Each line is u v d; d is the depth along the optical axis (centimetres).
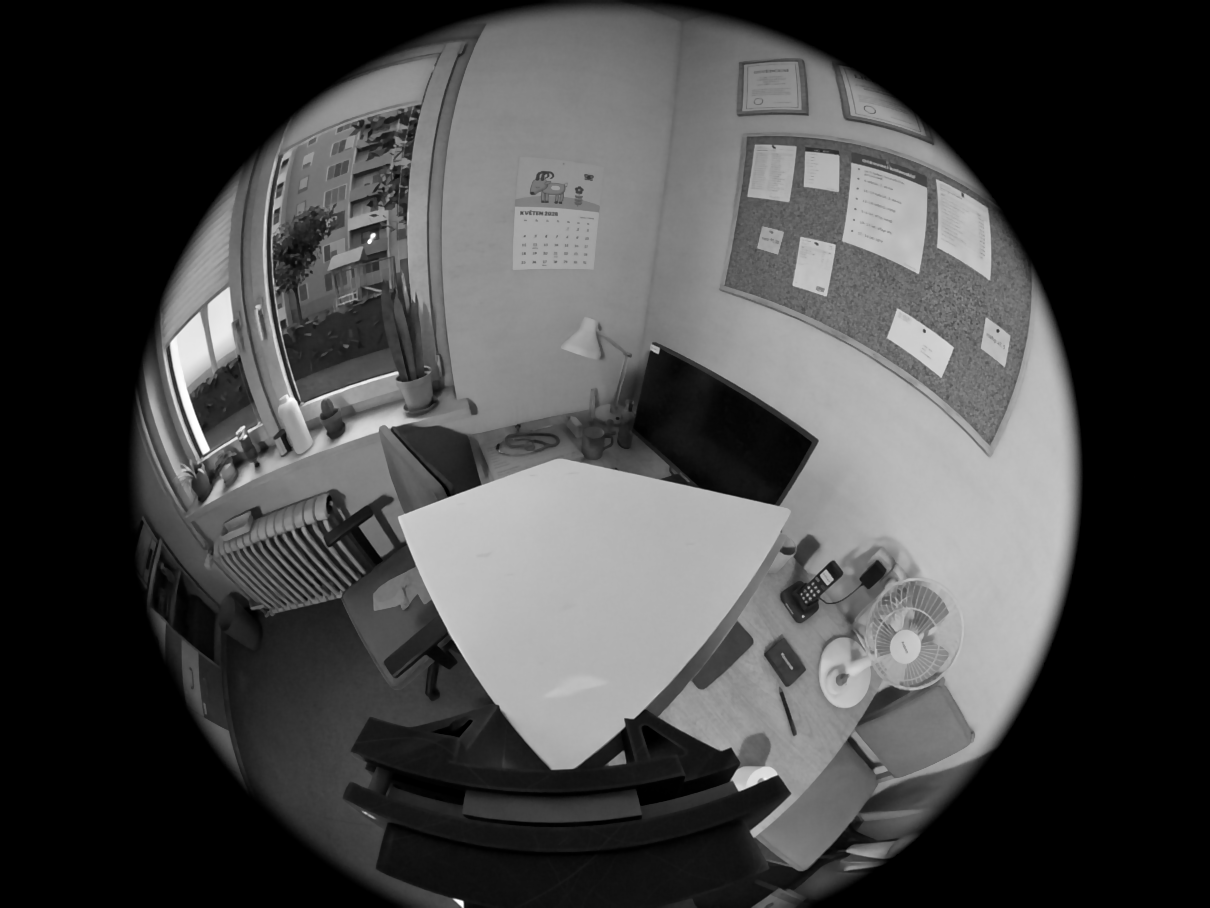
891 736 32.0
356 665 90.1
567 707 9.3
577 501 28.3
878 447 51.1
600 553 19.7
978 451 25.5
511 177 56.5
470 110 30.9
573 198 69.7
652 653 11.6
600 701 9.5
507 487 34.2
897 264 29.5
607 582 16.8
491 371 100.2
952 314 22.4
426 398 89.3
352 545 95.0
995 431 19.7
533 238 74.8
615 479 32.8
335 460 83.7
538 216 70.0
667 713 46.6
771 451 59.2
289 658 73.8
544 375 112.3
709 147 51.6
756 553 17.2
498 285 81.0
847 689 43.2
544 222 72.3
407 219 56.2
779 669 51.4
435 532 24.6
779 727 41.6
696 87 33.4
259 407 57.1
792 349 65.8
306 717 55.3
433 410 93.0
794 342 64.5
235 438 53.2
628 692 9.8
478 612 14.8
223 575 53.5
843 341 51.8
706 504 24.6
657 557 18.5
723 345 86.8
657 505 25.6
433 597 16.0
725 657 55.7
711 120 42.6
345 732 61.5
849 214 32.6
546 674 10.9
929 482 39.3
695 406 75.1
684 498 26.3
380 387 88.5
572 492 30.6
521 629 13.6
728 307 79.4
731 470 70.2
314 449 71.5
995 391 17.7
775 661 53.1
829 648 53.7
